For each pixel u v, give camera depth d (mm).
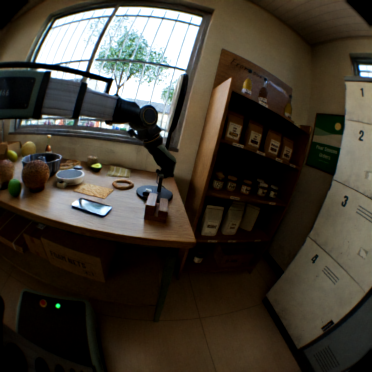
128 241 419
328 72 758
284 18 636
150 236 437
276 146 950
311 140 1155
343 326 216
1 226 517
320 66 832
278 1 417
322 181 1028
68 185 563
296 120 1184
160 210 509
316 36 607
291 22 640
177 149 1082
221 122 751
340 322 256
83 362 203
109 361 357
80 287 613
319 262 605
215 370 422
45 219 338
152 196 565
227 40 819
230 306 946
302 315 546
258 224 1384
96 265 663
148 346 545
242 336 676
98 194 580
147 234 442
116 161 1044
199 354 541
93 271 679
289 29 753
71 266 656
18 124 746
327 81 815
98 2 431
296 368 268
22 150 615
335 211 582
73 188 563
